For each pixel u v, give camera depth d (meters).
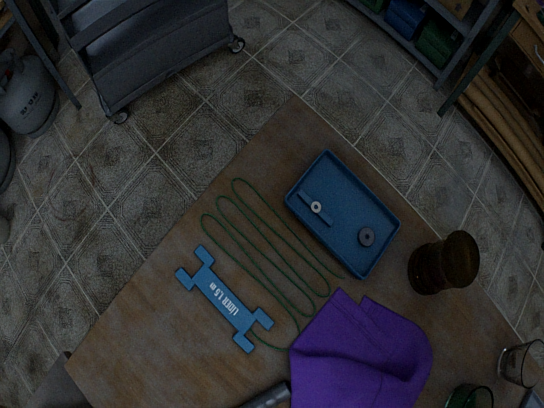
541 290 1.361
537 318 1.316
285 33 1.676
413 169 1.502
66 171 1.414
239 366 0.457
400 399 0.419
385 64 1.662
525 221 1.469
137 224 1.367
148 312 0.470
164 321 0.468
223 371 0.453
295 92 1.575
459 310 0.490
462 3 1.154
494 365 0.462
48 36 1.521
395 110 1.584
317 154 0.551
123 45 1.197
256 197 0.527
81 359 0.438
